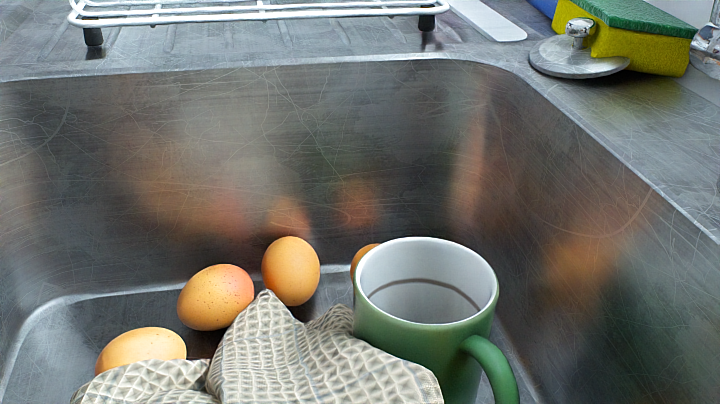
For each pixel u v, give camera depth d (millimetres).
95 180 434
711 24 297
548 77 405
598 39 404
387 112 455
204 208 461
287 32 491
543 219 390
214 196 458
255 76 423
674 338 277
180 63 413
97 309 458
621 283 314
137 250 465
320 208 480
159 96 416
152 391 358
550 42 431
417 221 503
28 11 542
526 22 519
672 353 278
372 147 465
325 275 499
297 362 345
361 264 355
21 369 405
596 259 335
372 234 501
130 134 424
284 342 380
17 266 432
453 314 396
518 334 427
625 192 309
